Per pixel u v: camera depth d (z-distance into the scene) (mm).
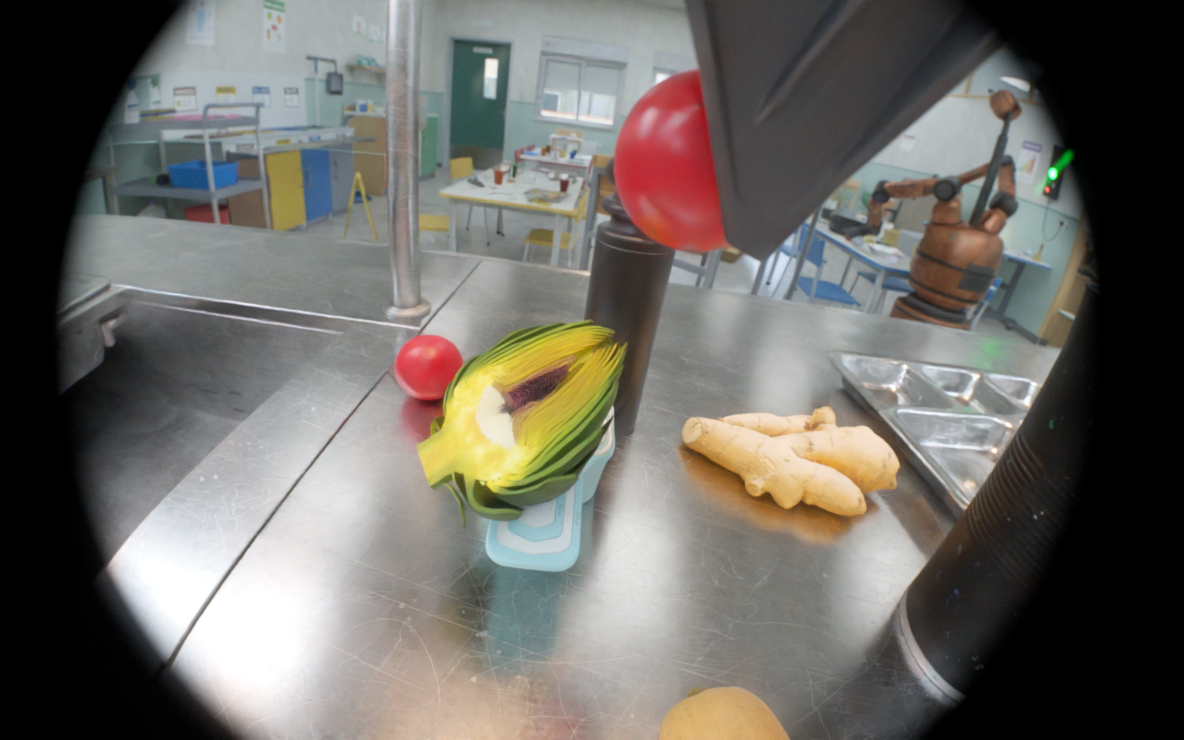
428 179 6492
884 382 483
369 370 386
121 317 469
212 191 2146
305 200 3539
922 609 213
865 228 2520
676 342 520
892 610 234
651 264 286
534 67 6985
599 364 210
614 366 206
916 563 267
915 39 75
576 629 212
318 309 476
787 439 319
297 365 497
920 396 449
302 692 165
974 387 481
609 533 267
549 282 645
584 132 7396
